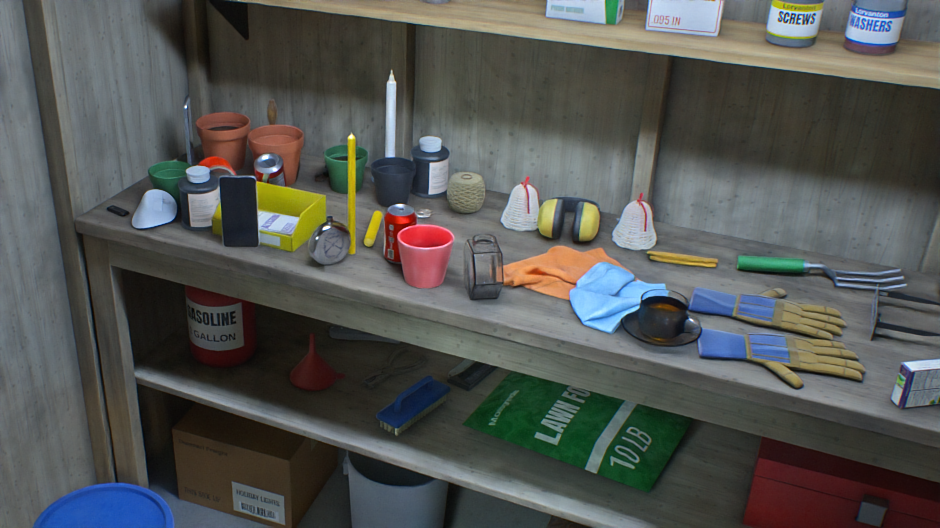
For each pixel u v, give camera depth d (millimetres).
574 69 2284
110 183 2536
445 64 2423
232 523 2754
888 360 1805
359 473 2525
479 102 2425
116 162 2539
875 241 2147
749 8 2063
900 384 1674
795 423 1763
